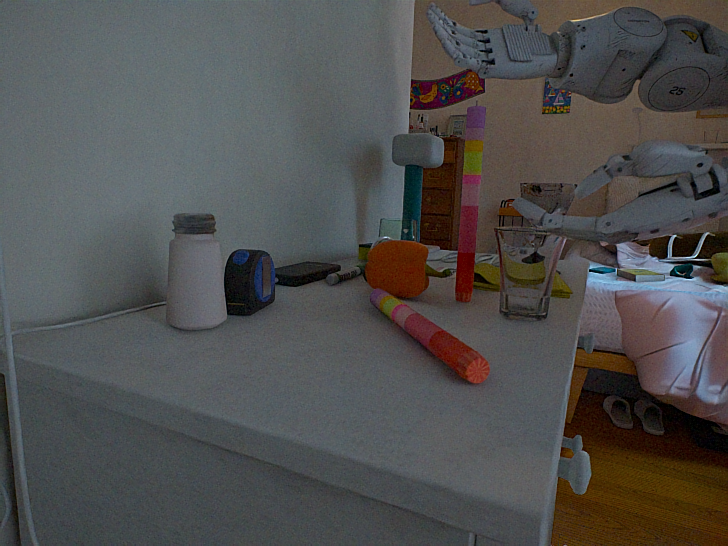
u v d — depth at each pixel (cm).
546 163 379.7
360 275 77.5
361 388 32.9
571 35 59.0
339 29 90.3
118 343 40.6
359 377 34.9
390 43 111.2
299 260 86.2
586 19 58.8
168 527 34.3
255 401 30.4
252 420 27.9
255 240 74.5
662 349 170.6
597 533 135.0
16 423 34.3
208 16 61.4
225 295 50.4
